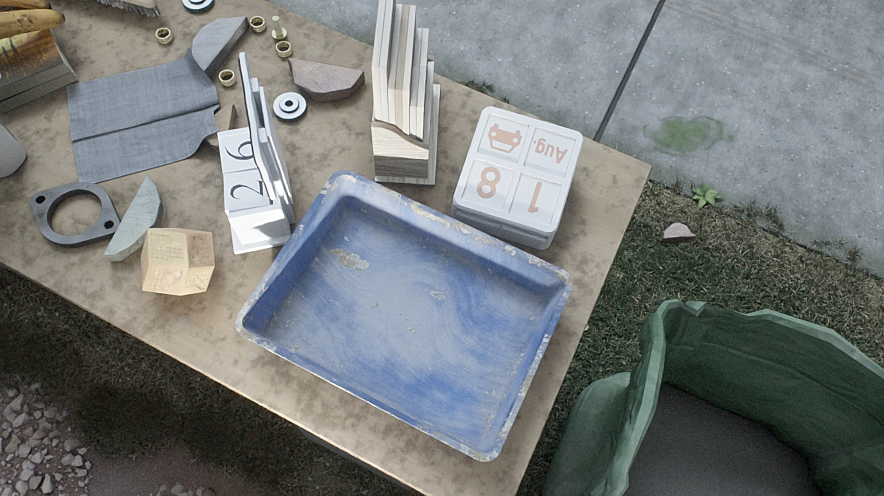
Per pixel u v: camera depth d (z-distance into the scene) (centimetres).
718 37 166.8
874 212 146.1
